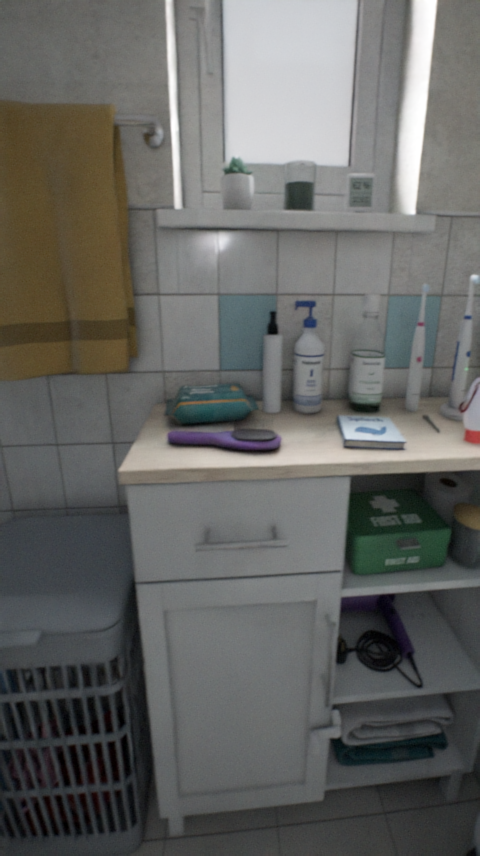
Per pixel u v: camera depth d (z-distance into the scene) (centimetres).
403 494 88.3
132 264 83.1
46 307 76.5
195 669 73.9
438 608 102.6
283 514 65.5
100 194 71.3
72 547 82.3
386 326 92.0
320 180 96.7
